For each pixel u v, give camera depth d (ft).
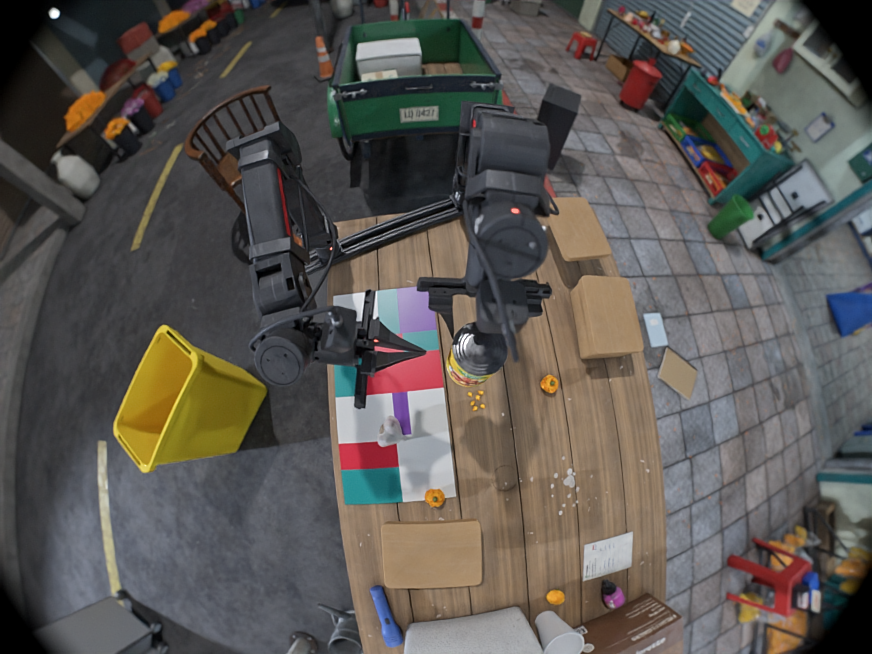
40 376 4.651
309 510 4.174
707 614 3.171
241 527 4.011
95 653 1.694
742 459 4.190
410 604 1.750
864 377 4.512
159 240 5.827
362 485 2.031
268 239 1.119
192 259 5.592
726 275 5.531
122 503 3.906
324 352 1.241
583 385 2.257
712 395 4.654
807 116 3.105
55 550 3.217
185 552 3.749
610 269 2.577
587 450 2.101
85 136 8.061
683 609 3.306
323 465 4.407
